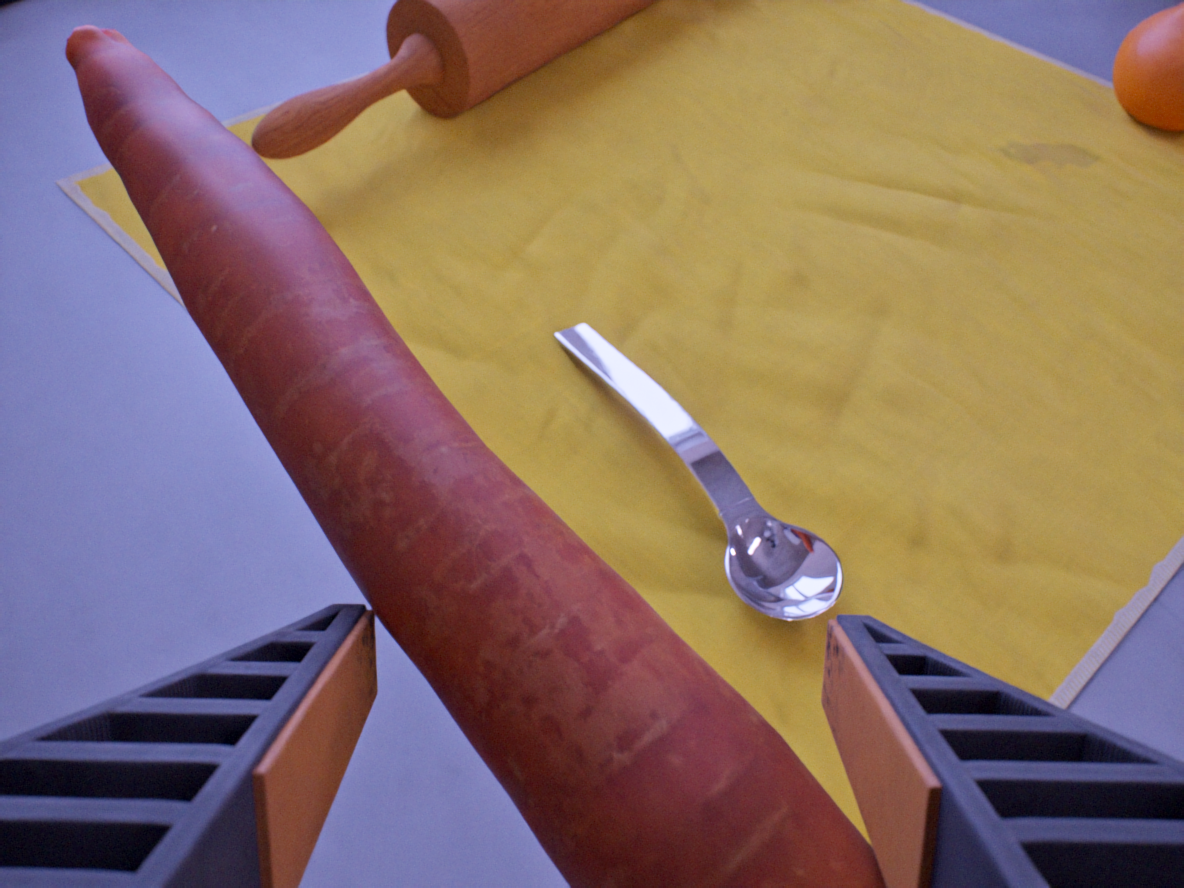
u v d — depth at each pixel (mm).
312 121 381
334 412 116
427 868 227
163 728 90
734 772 98
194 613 270
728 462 294
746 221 404
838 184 425
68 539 285
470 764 245
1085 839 73
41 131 429
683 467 312
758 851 94
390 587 111
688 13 532
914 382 343
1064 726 91
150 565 280
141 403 322
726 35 516
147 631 266
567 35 461
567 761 100
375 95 406
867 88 484
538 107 458
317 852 229
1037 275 388
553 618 105
